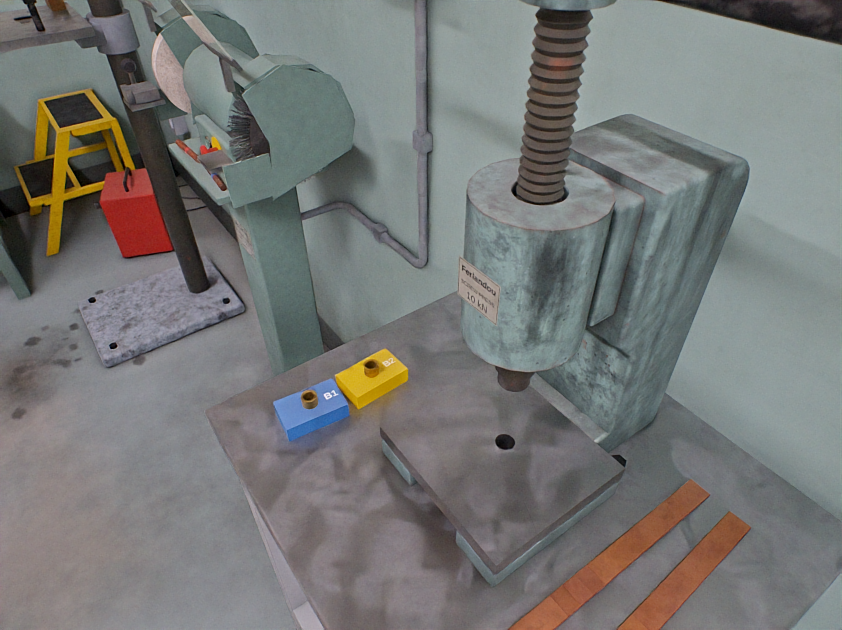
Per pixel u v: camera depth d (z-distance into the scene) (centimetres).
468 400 69.2
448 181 102.5
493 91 84.0
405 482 66.8
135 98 118.0
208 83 106.3
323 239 165.0
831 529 61.8
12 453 172.5
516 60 78.0
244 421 73.7
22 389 191.3
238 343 206.1
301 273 137.3
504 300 45.0
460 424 66.6
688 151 48.5
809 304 58.7
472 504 59.0
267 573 144.6
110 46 160.3
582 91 71.2
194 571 145.3
